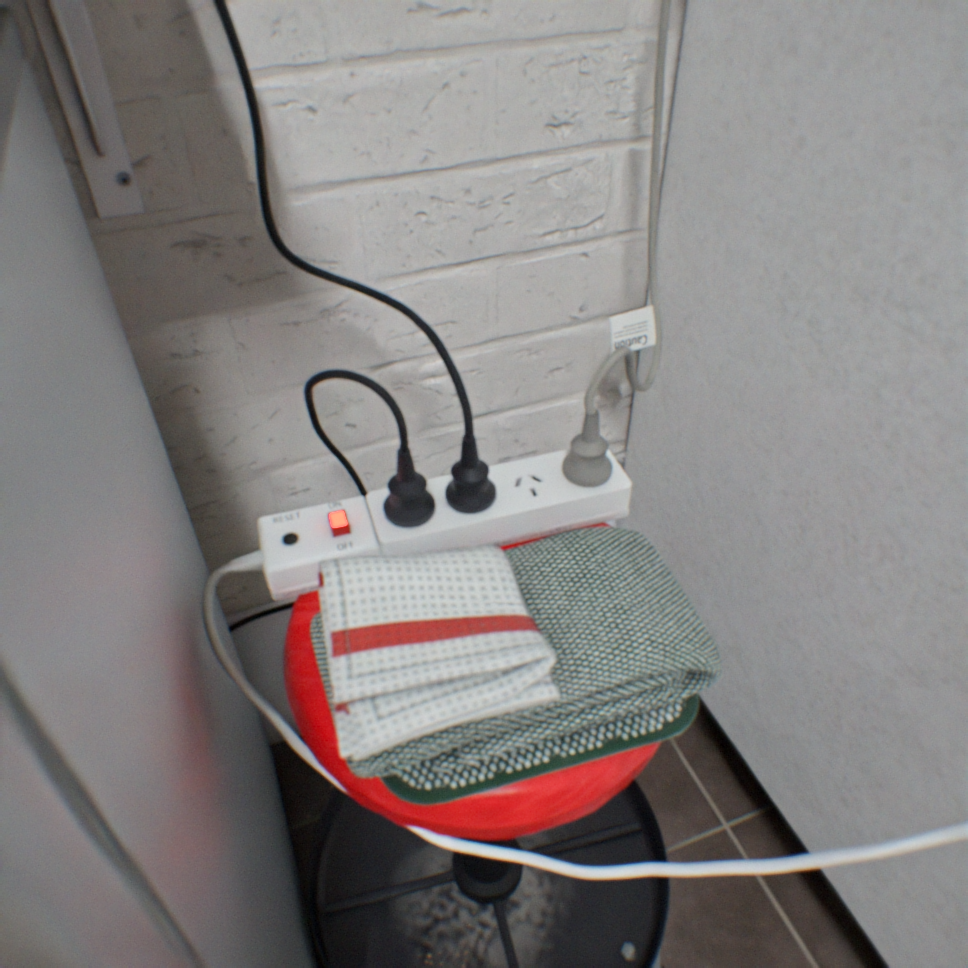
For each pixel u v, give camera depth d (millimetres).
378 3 557
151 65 531
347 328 705
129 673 307
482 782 444
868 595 598
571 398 859
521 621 460
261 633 889
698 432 763
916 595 553
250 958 412
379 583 467
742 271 641
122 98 537
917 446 519
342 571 468
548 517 584
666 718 472
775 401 644
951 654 537
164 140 561
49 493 260
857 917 718
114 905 214
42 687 203
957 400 482
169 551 524
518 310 761
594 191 711
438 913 784
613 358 543
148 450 557
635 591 499
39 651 208
